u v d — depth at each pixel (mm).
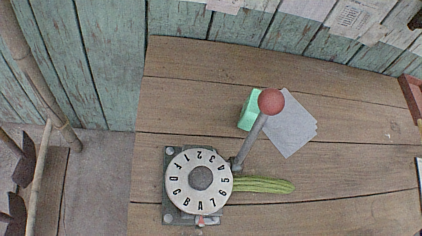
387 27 685
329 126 687
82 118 1152
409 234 568
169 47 699
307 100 715
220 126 610
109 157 1260
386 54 802
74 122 1184
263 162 588
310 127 663
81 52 763
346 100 757
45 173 1115
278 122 647
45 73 835
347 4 620
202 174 392
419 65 845
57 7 591
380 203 600
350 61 849
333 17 672
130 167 1261
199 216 411
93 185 1171
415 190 650
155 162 534
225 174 423
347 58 834
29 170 968
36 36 670
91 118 1156
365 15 649
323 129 676
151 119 580
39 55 747
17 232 808
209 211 388
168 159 529
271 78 724
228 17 683
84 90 952
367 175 635
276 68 749
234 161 456
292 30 726
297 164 605
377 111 773
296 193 567
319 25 703
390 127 753
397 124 770
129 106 1077
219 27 715
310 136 651
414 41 729
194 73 672
